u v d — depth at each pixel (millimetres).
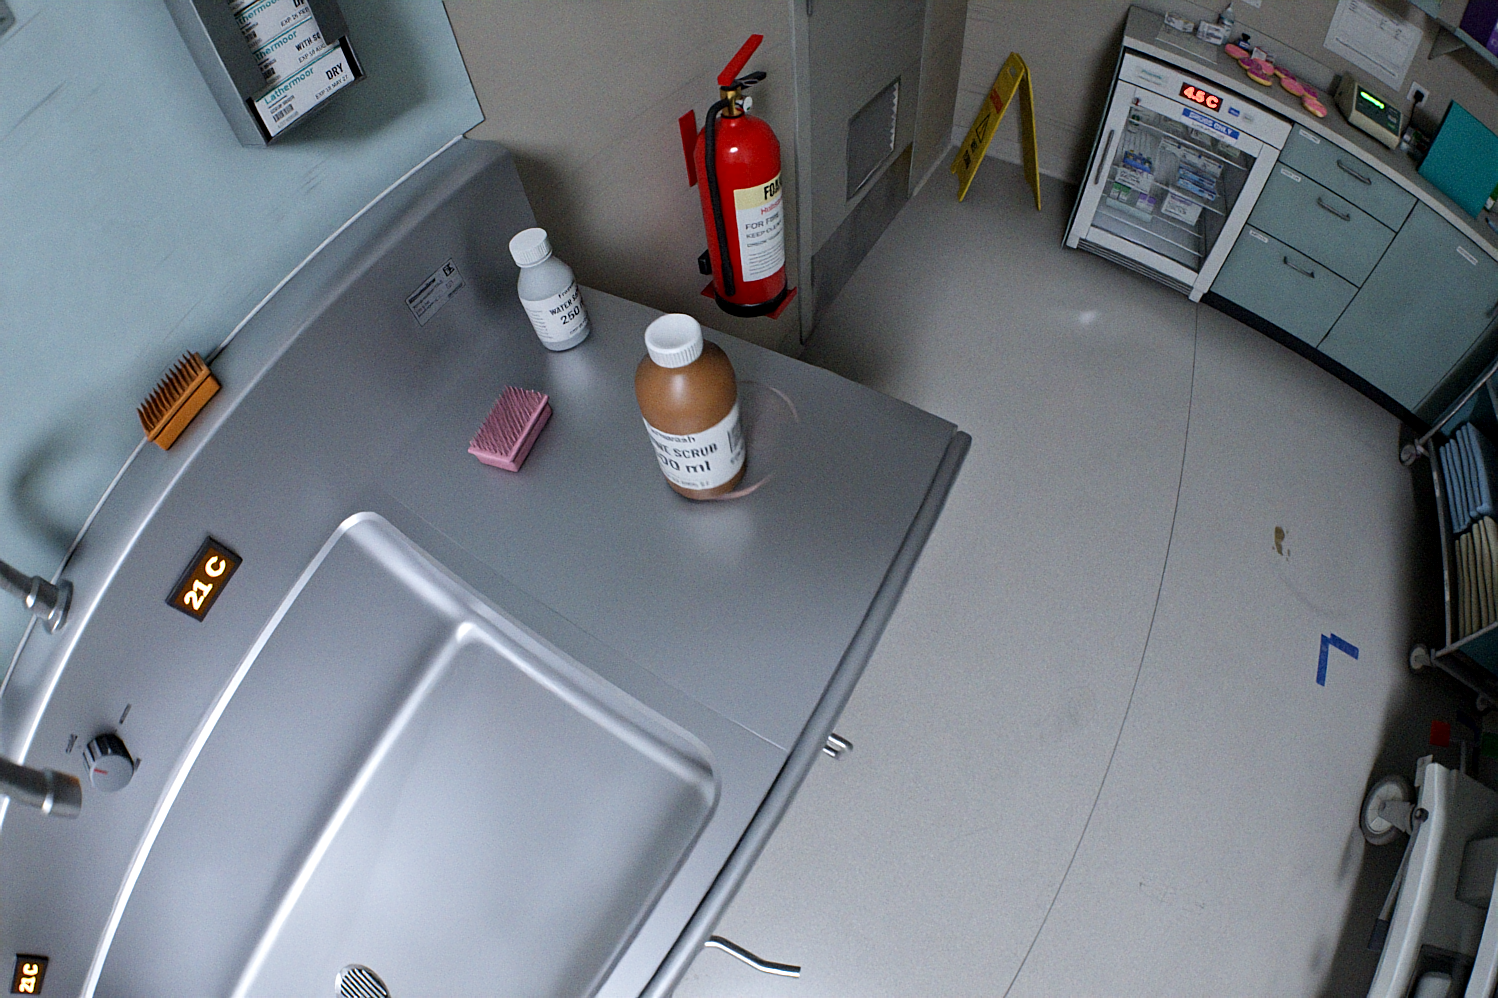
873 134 1642
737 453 504
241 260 412
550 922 588
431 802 664
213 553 421
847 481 536
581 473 562
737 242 998
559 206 762
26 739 250
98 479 345
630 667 467
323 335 460
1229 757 1128
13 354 232
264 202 405
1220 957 887
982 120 2027
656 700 452
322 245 482
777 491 536
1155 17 1422
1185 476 1522
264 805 534
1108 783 1153
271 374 426
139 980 341
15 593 252
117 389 341
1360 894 850
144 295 335
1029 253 2031
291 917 570
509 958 565
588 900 601
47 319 254
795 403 583
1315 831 978
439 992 538
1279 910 904
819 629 472
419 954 563
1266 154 1246
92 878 309
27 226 206
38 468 282
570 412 601
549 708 721
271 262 442
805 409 579
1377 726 1064
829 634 469
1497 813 591
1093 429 1624
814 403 582
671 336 404
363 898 597
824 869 1137
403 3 410
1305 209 1296
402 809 659
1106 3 1550
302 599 533
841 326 1883
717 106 796
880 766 1238
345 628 599
